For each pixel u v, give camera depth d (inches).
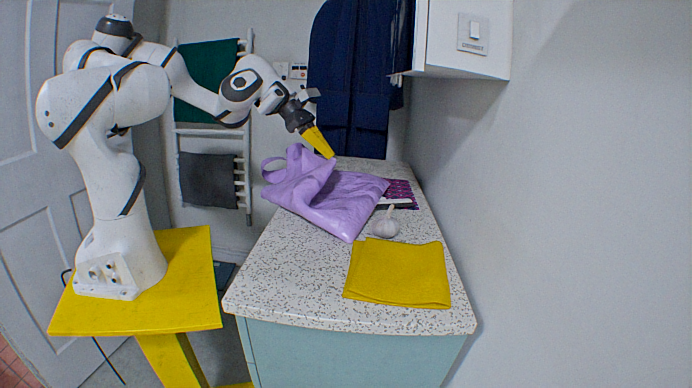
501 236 15.69
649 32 4.39
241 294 16.73
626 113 6.12
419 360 17.18
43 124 9.85
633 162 5.91
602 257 7.08
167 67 23.82
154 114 16.67
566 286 8.88
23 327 20.24
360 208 25.95
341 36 47.80
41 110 9.46
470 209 21.35
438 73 22.87
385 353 17.03
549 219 10.94
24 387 21.62
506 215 15.37
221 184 60.61
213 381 39.19
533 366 9.50
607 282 6.57
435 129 34.19
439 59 15.27
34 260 23.82
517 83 14.23
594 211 7.87
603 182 7.45
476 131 21.02
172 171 65.06
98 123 12.61
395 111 56.67
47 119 9.77
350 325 15.60
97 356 33.57
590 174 8.24
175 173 61.80
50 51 21.93
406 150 55.67
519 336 11.45
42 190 25.23
